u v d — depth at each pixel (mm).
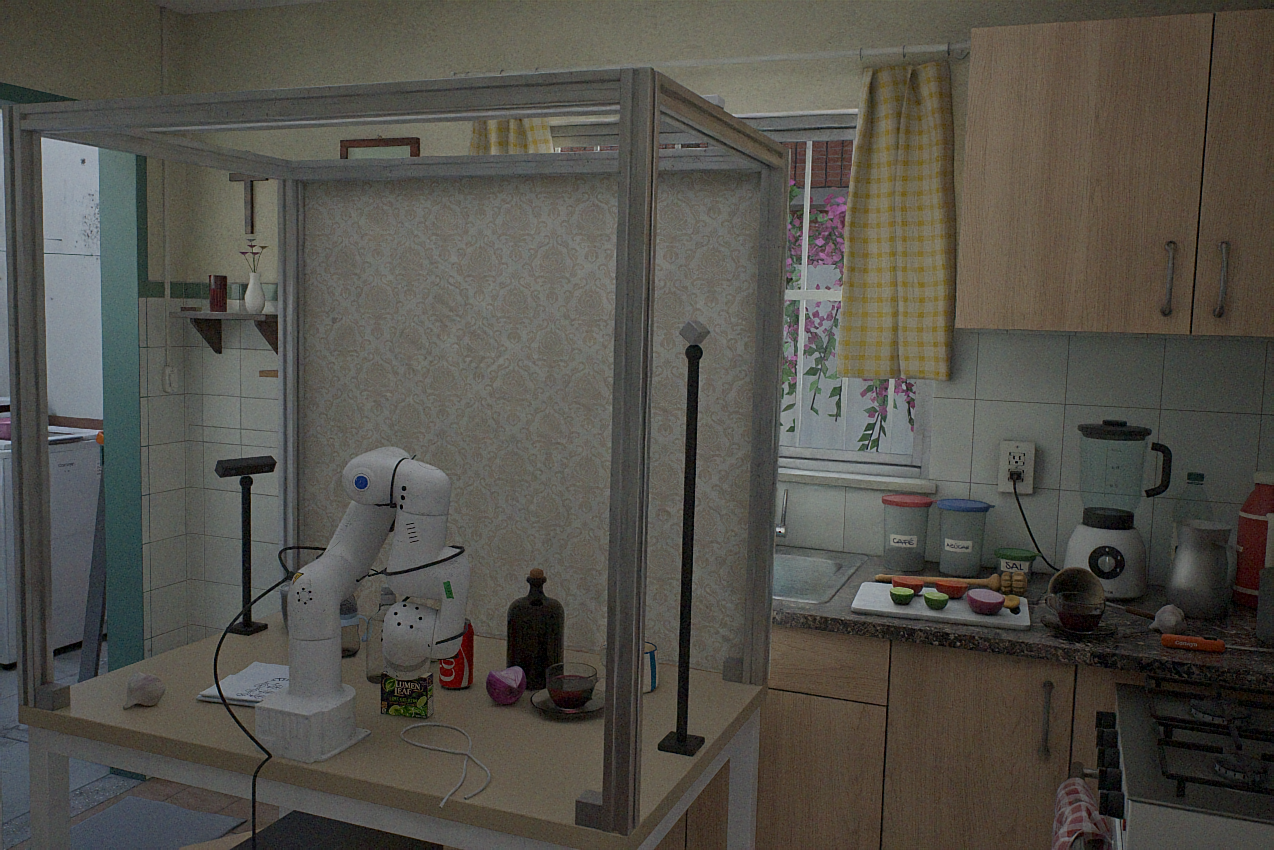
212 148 2160
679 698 1757
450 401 2332
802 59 2731
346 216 2395
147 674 2045
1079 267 2249
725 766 2328
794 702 2261
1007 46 2266
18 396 1826
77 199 4956
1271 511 2310
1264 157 2114
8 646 4408
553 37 2970
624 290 1404
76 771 3514
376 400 2402
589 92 1401
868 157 2667
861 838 2232
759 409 2030
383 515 1810
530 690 2016
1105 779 1696
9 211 1794
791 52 2739
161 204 3377
